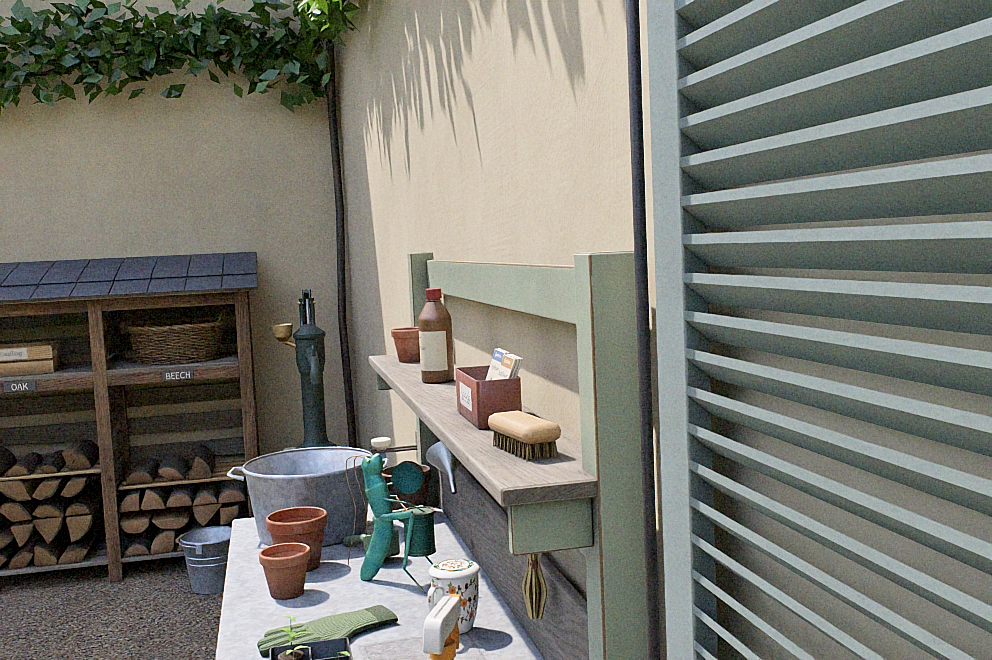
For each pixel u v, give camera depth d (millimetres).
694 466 931
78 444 4864
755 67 780
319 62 5002
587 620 1337
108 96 5059
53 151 5017
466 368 1630
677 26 909
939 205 598
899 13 603
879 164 663
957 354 563
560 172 1483
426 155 2666
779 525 897
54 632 4085
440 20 2346
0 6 4915
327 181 5343
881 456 641
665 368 982
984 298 539
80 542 4736
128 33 4901
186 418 5215
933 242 582
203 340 4763
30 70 4788
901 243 611
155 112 5116
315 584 1989
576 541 1157
